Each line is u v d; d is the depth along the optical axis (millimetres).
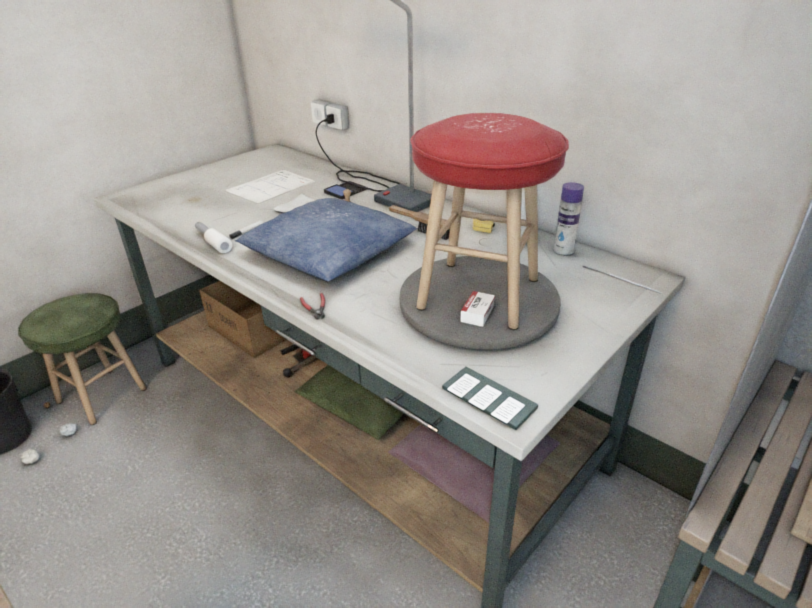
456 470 1795
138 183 2584
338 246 1679
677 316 1782
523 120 1353
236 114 2827
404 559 1872
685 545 1022
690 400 1877
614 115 1650
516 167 1188
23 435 2315
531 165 1198
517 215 1295
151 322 2576
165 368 2706
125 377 2654
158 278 2828
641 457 2116
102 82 2326
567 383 1316
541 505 1805
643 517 1995
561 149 1263
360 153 2448
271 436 2334
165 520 2007
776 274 1538
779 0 1291
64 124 2277
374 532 1957
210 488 2120
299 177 2429
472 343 1394
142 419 2424
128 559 1883
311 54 2393
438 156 1233
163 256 2806
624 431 2044
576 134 1752
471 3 1803
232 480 2149
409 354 1413
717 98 1456
